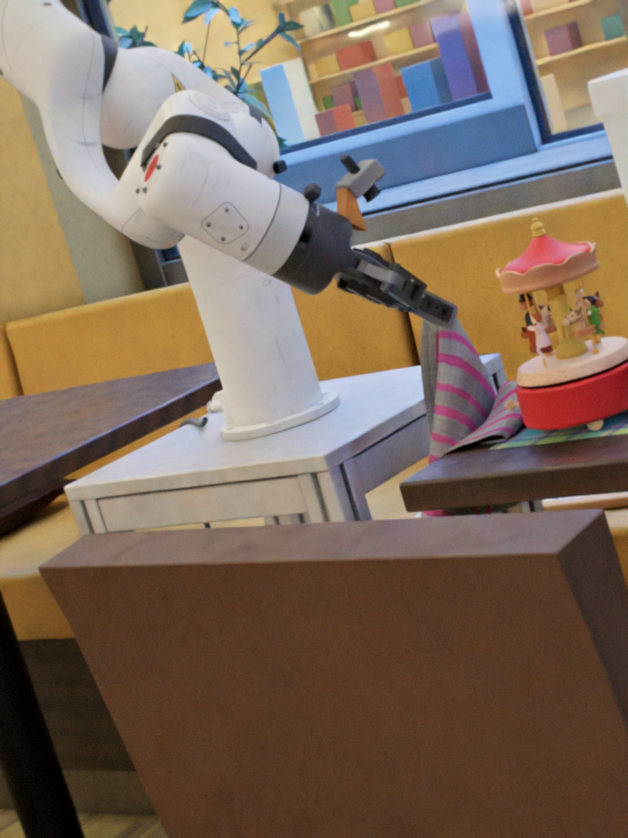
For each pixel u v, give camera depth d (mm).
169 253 3661
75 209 3575
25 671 2599
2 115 3540
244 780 1141
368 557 971
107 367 3449
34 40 1672
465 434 1687
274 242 1589
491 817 1003
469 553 922
